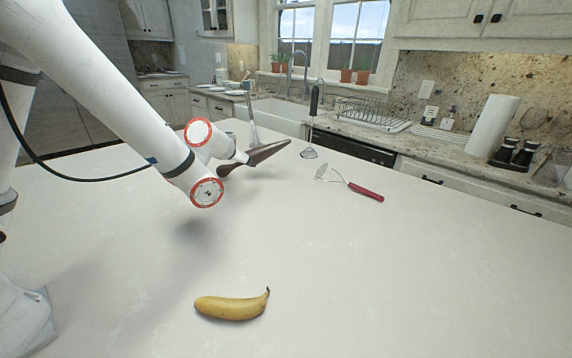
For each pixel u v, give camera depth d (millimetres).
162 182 876
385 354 405
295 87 2293
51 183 843
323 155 1152
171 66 3990
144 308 460
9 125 376
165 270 539
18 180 853
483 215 767
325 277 537
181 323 438
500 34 995
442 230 695
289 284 518
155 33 3361
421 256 603
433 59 1437
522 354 413
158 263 555
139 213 714
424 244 641
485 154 1088
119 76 345
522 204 934
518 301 502
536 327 455
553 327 456
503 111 988
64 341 405
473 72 1330
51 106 2617
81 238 616
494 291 521
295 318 454
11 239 604
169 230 654
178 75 3538
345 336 428
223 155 654
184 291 495
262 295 473
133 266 545
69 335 414
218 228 668
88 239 614
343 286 519
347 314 464
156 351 397
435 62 1435
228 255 583
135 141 386
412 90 1576
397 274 552
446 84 1436
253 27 2293
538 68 1157
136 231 646
